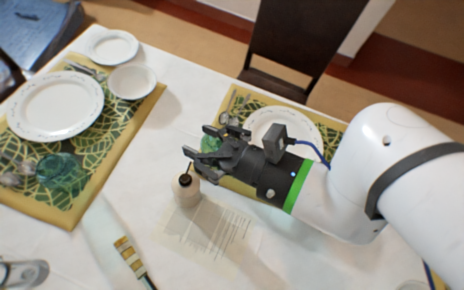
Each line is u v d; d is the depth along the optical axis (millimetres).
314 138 777
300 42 1073
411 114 272
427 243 206
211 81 863
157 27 2054
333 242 646
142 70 812
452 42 2457
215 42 2051
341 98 1916
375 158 256
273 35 1100
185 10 2204
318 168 377
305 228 655
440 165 214
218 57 1972
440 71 2217
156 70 857
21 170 628
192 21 2144
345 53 2006
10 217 583
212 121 783
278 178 377
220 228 629
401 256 649
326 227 355
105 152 688
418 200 213
